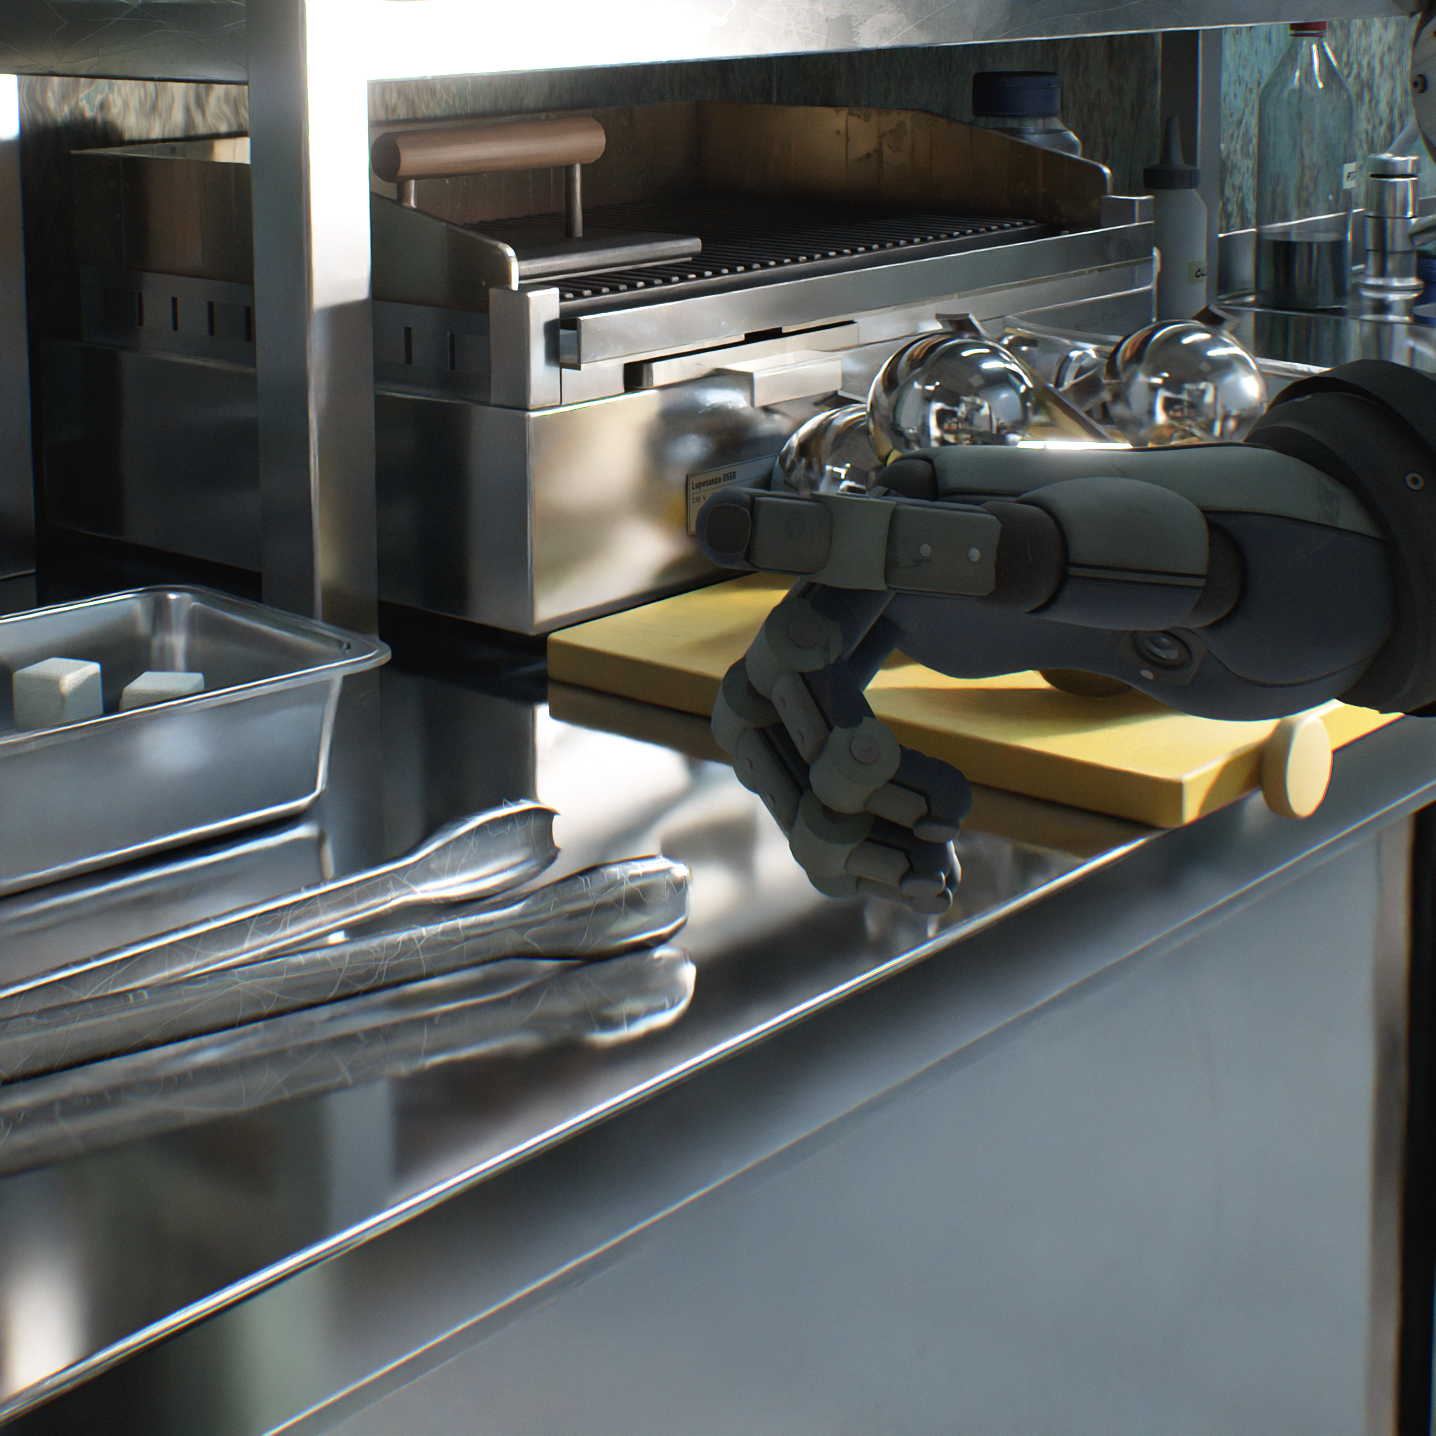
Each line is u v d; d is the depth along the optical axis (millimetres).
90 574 1404
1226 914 1062
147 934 894
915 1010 874
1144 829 988
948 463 449
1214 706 472
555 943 856
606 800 1028
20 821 917
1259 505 452
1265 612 450
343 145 1188
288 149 1179
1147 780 989
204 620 1089
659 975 854
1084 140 2266
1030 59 2194
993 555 427
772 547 419
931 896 430
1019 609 431
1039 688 1104
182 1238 684
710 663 1147
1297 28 2357
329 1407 704
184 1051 800
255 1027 817
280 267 1191
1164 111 2314
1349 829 1109
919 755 421
